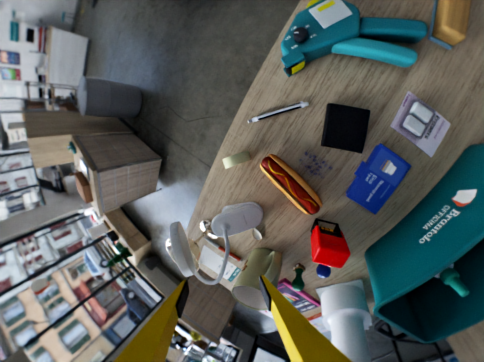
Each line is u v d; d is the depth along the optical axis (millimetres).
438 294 149
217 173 332
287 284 343
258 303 277
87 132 1140
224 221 290
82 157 905
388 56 123
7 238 1072
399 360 382
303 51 161
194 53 1125
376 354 1438
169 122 1495
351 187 219
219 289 1434
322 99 207
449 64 93
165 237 2293
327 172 242
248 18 852
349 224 252
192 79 1228
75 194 2703
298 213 288
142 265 2586
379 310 142
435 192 153
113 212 2498
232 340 2168
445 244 100
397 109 161
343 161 225
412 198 187
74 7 1511
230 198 339
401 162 171
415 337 119
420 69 121
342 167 229
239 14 857
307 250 305
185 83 1269
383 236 222
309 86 207
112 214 2451
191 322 1010
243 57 999
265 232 333
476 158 94
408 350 1146
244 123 272
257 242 351
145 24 1179
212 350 2104
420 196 179
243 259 390
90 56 1852
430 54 104
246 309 2146
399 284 131
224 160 257
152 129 1635
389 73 147
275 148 266
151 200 2105
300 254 316
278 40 195
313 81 202
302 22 143
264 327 2198
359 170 205
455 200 111
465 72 83
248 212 294
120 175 1151
